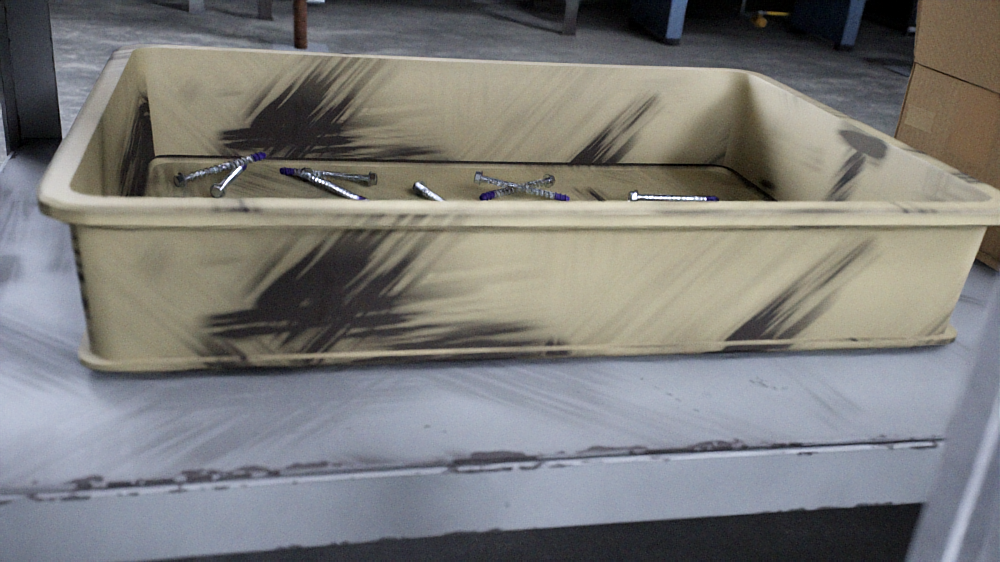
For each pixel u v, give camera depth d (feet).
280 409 1.781
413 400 1.846
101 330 1.787
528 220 1.811
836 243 2.039
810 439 1.846
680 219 1.881
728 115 3.194
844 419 1.924
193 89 2.804
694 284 2.011
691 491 1.807
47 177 1.739
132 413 1.733
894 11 13.520
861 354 2.189
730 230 1.968
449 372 1.954
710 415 1.892
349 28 9.760
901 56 10.913
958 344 2.279
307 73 2.856
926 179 2.327
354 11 10.665
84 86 6.899
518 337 1.980
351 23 10.012
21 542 1.547
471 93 2.984
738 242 1.986
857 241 2.048
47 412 1.715
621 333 2.030
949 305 2.186
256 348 1.863
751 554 2.871
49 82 3.033
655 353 2.099
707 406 1.922
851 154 2.609
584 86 3.056
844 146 2.640
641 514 1.805
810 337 2.141
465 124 3.017
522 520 1.750
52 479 1.549
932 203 2.042
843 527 3.030
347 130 2.943
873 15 13.287
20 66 2.996
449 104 2.982
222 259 1.765
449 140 3.024
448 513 1.707
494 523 1.739
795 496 1.868
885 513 3.115
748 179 3.121
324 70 2.863
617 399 1.915
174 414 1.740
